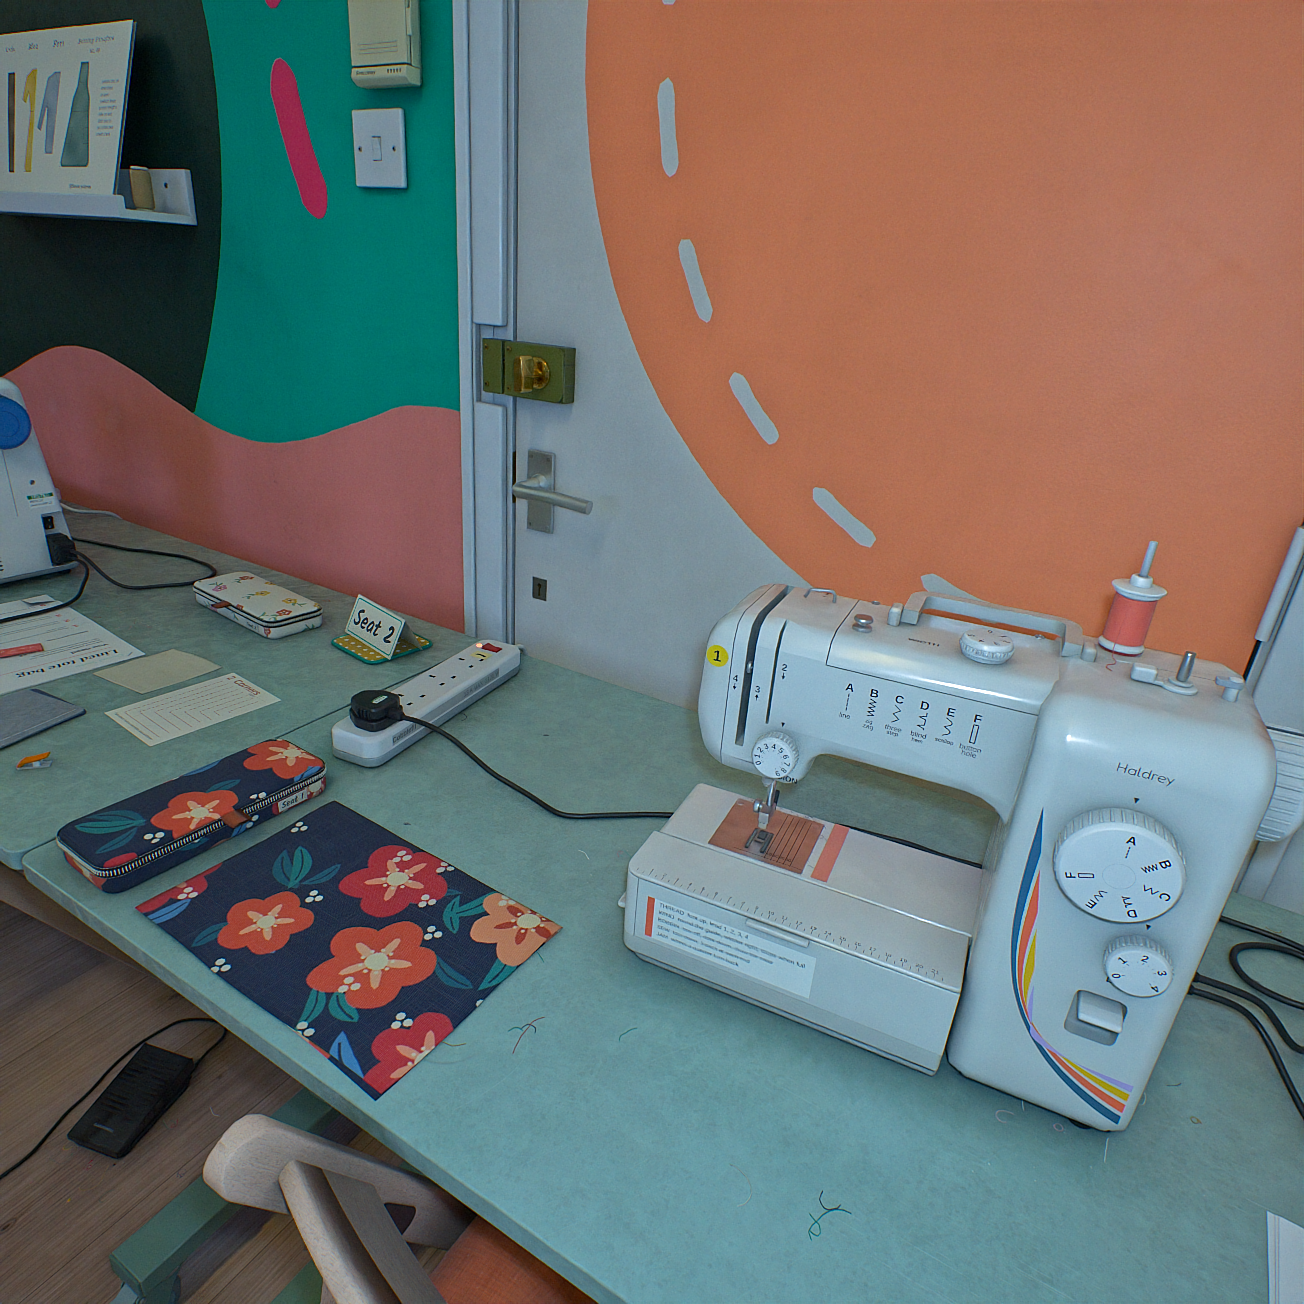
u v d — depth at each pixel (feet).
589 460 3.463
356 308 3.850
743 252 2.871
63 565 4.246
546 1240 1.500
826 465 2.953
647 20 2.797
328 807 2.616
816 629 1.770
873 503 2.909
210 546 5.055
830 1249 1.518
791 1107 1.778
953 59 2.393
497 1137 1.671
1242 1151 1.756
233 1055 4.580
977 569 2.797
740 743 1.908
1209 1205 1.643
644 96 2.880
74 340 5.122
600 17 2.874
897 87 2.486
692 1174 1.629
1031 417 2.574
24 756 2.777
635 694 3.500
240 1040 4.670
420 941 2.131
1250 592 2.423
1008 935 1.651
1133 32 2.175
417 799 2.707
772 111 2.684
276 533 4.681
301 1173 1.587
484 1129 1.684
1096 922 1.565
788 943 1.872
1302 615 2.327
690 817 2.220
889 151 2.549
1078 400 2.495
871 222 2.635
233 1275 3.597
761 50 2.645
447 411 3.760
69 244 4.842
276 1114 3.827
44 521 4.151
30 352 5.427
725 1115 1.750
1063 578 2.669
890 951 1.815
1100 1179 1.677
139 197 4.029
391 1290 1.520
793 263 2.797
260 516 4.708
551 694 3.448
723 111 2.762
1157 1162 1.719
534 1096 1.760
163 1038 4.648
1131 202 2.286
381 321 3.796
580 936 2.195
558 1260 1.492
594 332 3.265
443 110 3.290
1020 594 2.751
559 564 3.717
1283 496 2.314
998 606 1.868
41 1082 4.356
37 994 4.860
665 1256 1.488
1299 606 2.324
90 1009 4.790
